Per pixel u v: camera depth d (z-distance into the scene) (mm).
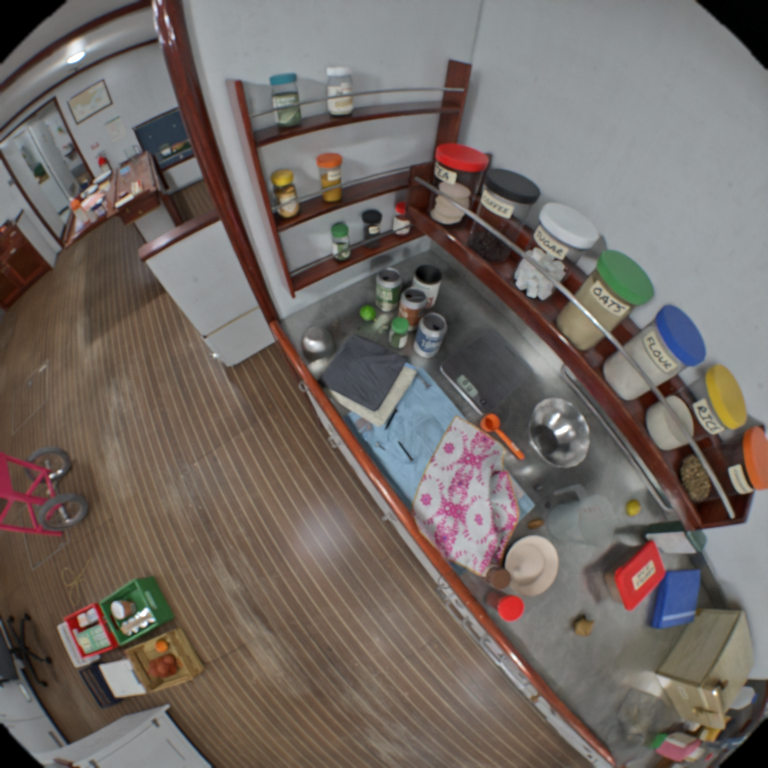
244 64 246
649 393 415
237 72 252
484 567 503
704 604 452
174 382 1686
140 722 633
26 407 1520
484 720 964
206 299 1249
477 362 725
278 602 1226
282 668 1078
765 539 287
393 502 560
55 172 2246
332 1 203
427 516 585
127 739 459
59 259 2305
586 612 492
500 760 820
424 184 479
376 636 1182
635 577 466
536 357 763
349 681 1072
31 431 1444
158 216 1918
